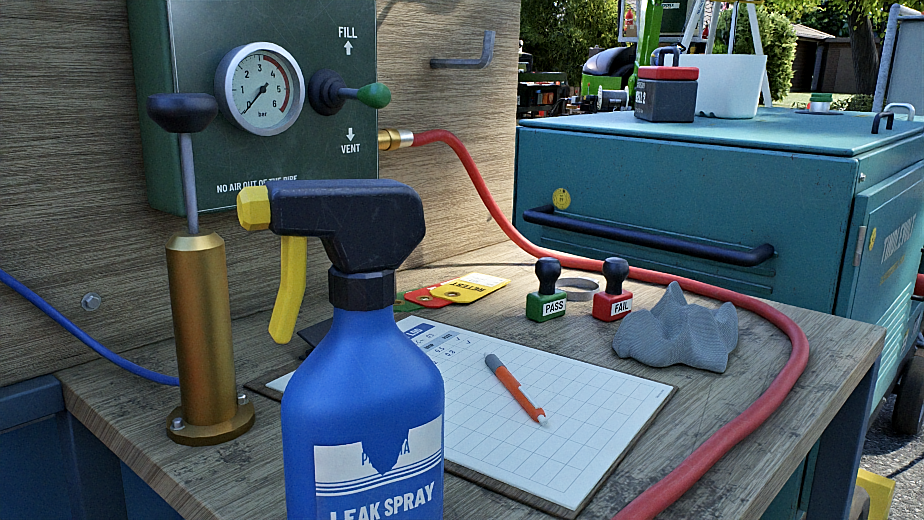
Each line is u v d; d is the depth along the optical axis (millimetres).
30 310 596
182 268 483
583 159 1456
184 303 491
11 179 566
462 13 926
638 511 414
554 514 435
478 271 945
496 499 453
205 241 487
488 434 521
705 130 1390
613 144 1401
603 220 1446
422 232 362
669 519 436
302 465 359
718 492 465
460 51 938
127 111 624
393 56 850
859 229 1135
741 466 496
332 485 359
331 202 334
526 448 503
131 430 528
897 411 2076
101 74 602
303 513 368
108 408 561
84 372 623
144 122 619
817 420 568
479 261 993
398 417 363
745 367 659
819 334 744
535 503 444
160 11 563
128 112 625
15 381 598
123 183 634
